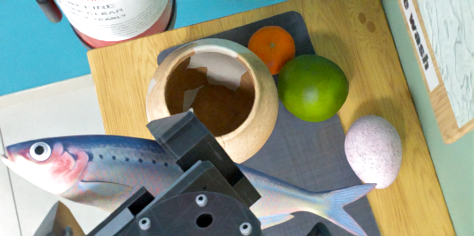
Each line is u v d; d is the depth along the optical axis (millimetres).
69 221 483
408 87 878
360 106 871
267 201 520
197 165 412
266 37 847
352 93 875
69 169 493
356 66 882
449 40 520
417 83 843
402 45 863
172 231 311
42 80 1639
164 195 402
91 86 1745
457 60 515
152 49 887
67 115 1731
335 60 883
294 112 822
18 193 1693
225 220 309
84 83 1714
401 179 854
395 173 810
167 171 505
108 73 881
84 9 906
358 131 814
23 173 497
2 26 1312
